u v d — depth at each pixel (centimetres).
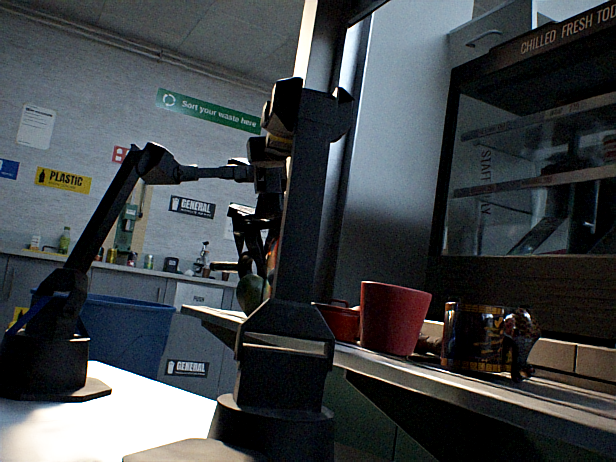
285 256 61.6
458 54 193.1
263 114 72.9
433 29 195.8
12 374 84.4
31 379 83.9
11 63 402.6
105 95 431.2
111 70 433.8
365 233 180.7
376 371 69.8
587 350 76.2
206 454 48.8
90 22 425.5
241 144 480.6
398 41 188.8
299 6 357.9
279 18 377.3
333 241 173.2
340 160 176.4
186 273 418.8
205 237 464.0
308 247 62.4
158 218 446.9
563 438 45.9
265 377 58.4
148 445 67.5
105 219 95.8
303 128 64.7
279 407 58.5
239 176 119.4
